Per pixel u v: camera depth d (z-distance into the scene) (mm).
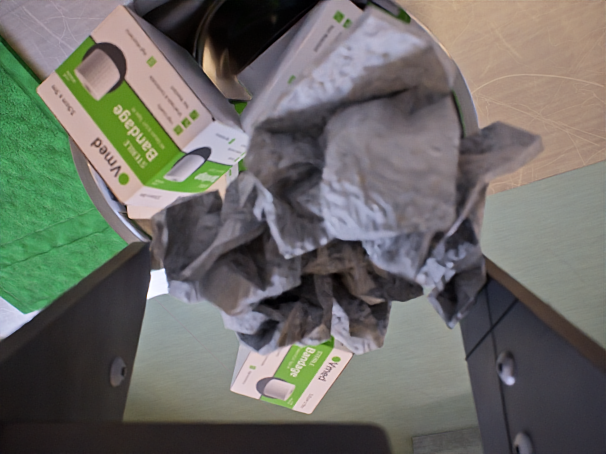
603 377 69
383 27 71
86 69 168
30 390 77
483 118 308
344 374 2073
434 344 1901
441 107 82
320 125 93
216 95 194
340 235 95
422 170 81
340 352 222
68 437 63
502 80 292
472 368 121
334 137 83
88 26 283
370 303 136
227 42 284
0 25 286
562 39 274
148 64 164
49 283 430
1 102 314
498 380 105
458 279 112
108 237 389
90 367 99
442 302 112
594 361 72
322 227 96
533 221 1473
